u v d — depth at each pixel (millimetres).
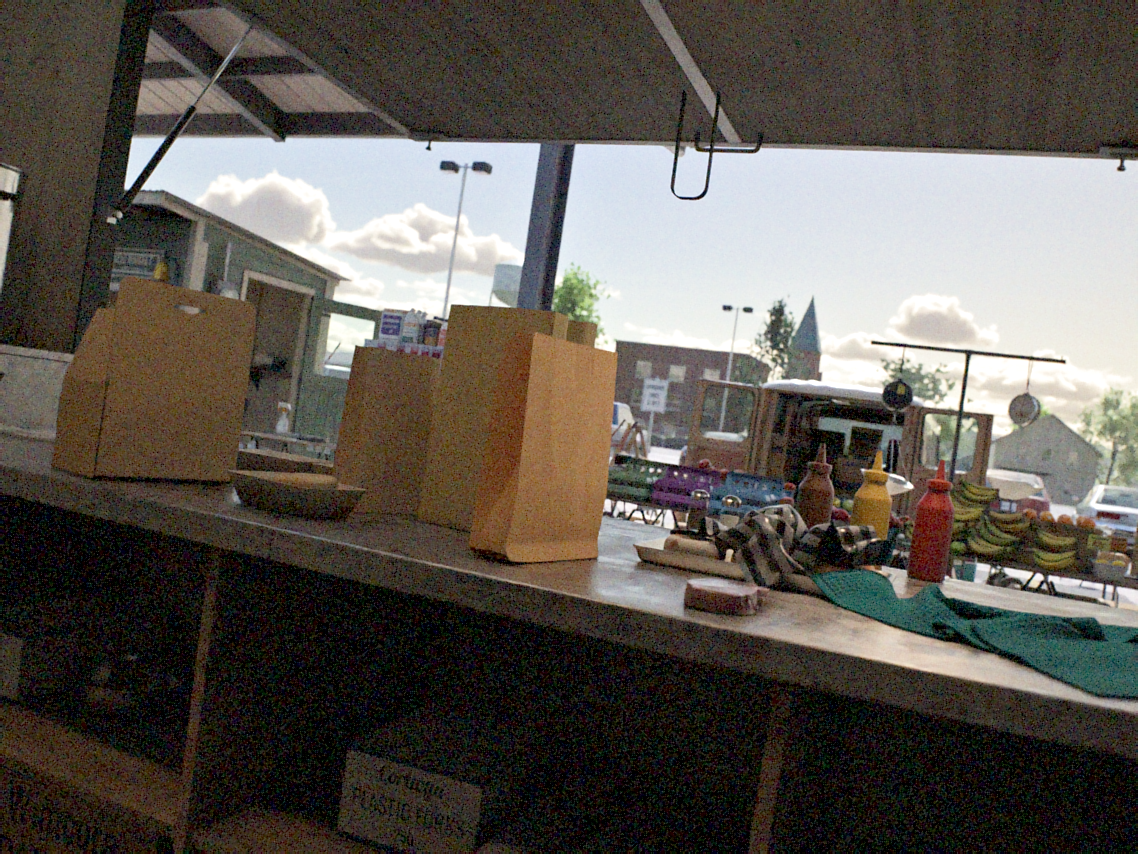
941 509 1573
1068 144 2360
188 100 11635
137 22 2153
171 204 8012
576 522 1236
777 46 2124
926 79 2155
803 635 940
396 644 1629
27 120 2278
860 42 2039
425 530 1324
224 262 8575
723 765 1541
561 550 1216
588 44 2275
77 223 2187
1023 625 1081
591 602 984
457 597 1045
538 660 1677
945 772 1410
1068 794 1344
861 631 1008
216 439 1490
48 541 1849
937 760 1416
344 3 2259
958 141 2467
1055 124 2261
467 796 1223
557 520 1197
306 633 1398
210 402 1473
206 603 1220
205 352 1457
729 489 4955
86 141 2191
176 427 1432
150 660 1840
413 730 1367
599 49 2293
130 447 1376
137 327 1365
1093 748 799
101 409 1336
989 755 1388
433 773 1240
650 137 2827
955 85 2158
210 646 1218
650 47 2237
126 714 1577
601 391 1260
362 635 1532
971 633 1024
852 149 2641
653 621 957
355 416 1465
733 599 995
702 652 936
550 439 1163
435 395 1507
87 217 2175
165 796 1320
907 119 2389
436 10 2223
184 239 8368
